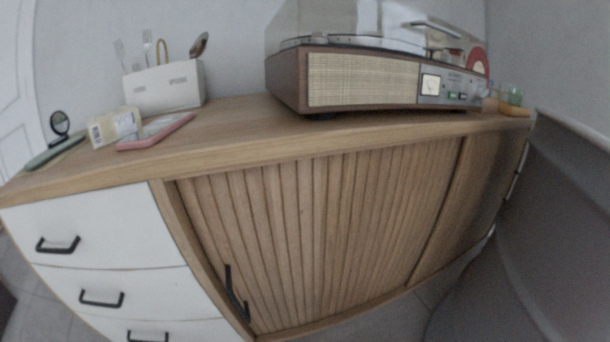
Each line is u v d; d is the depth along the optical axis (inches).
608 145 2.81
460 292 18.35
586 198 4.45
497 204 26.10
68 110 14.14
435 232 19.50
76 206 6.20
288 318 18.84
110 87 16.35
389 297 23.69
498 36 28.35
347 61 8.92
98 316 9.28
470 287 16.36
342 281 18.29
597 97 10.16
